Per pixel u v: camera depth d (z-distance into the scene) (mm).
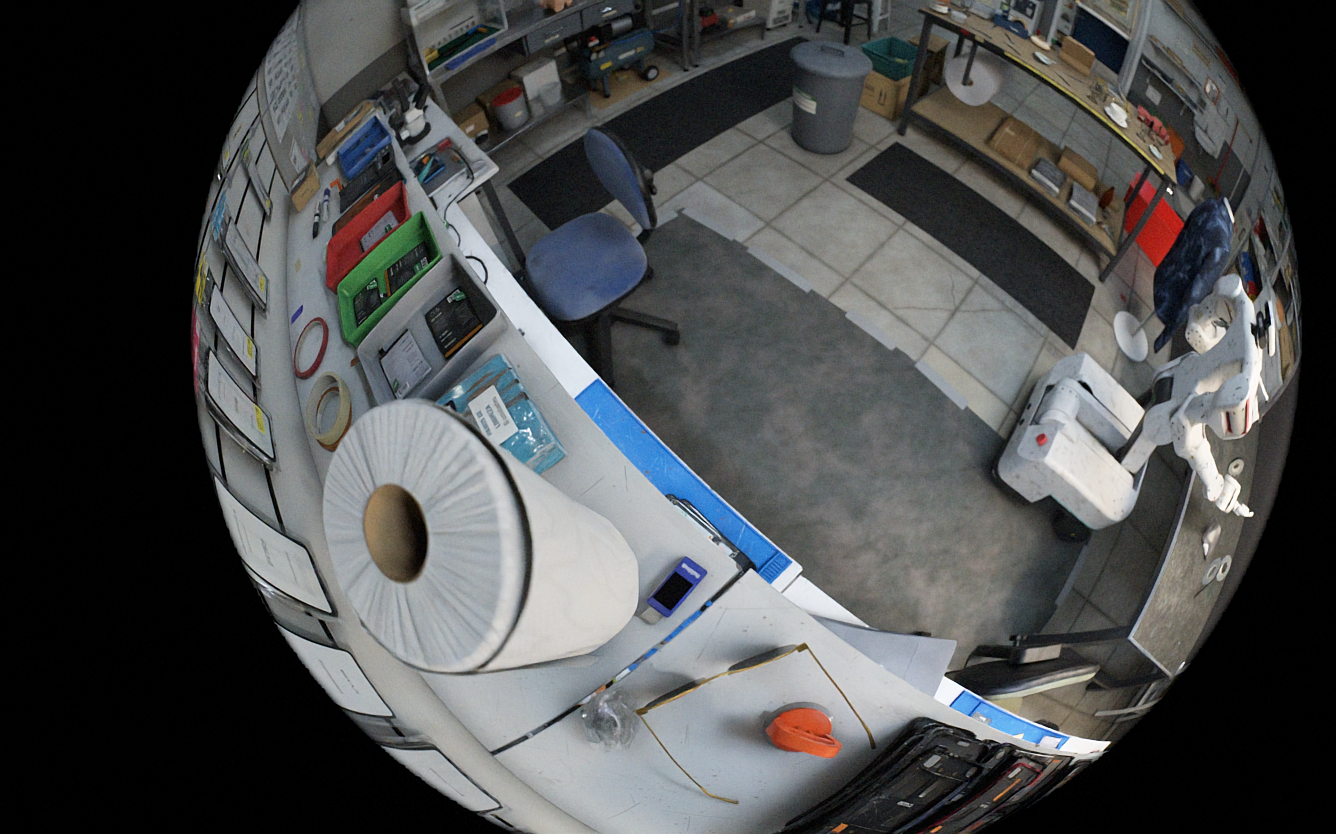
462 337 418
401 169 585
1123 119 1441
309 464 319
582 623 194
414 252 478
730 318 1932
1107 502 1140
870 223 2219
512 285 968
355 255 487
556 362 876
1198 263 1199
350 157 618
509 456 175
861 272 2065
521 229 2183
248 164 297
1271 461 536
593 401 835
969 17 1907
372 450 147
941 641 598
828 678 279
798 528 1516
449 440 154
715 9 3216
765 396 1764
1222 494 590
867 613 1350
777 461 1639
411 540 164
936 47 2585
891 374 1816
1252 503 598
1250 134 1367
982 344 1891
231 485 110
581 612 188
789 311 1953
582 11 1988
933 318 1952
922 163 2485
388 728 103
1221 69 1275
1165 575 663
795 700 269
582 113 2708
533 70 2364
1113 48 3814
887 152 2516
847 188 2341
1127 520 1421
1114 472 1193
